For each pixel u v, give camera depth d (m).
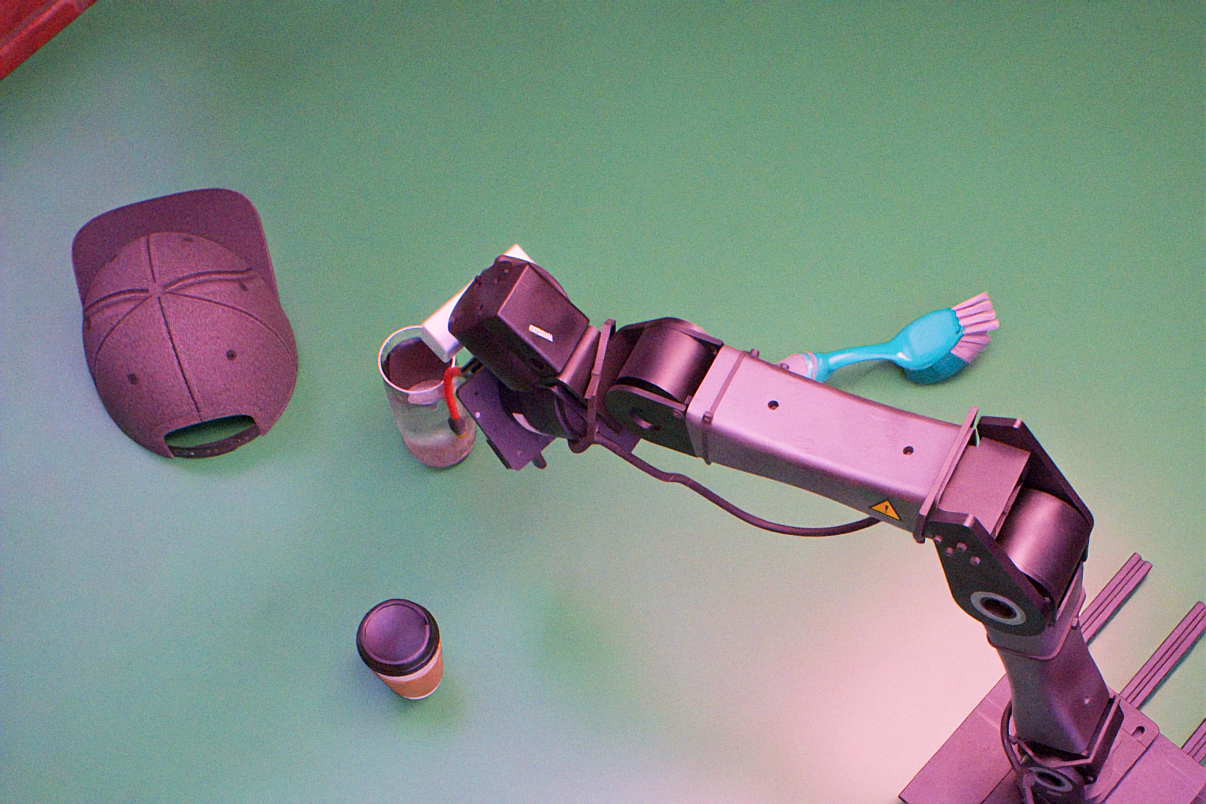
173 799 1.364
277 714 1.386
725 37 1.582
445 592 1.420
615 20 1.583
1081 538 1.008
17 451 1.444
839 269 1.517
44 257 1.496
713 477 1.457
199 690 1.390
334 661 1.400
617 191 1.532
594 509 1.445
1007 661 1.109
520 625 1.414
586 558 1.433
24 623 1.401
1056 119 1.568
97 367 1.392
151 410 1.392
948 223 1.534
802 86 1.569
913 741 1.397
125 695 1.387
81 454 1.445
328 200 1.521
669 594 1.426
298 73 1.557
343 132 1.541
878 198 1.539
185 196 1.512
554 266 1.509
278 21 1.571
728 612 1.423
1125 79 1.582
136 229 1.500
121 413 1.411
